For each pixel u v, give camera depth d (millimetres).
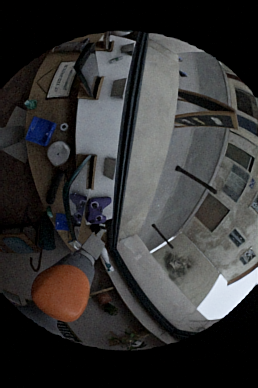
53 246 802
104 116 232
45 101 151
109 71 136
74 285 113
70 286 105
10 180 558
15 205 697
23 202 760
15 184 618
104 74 140
